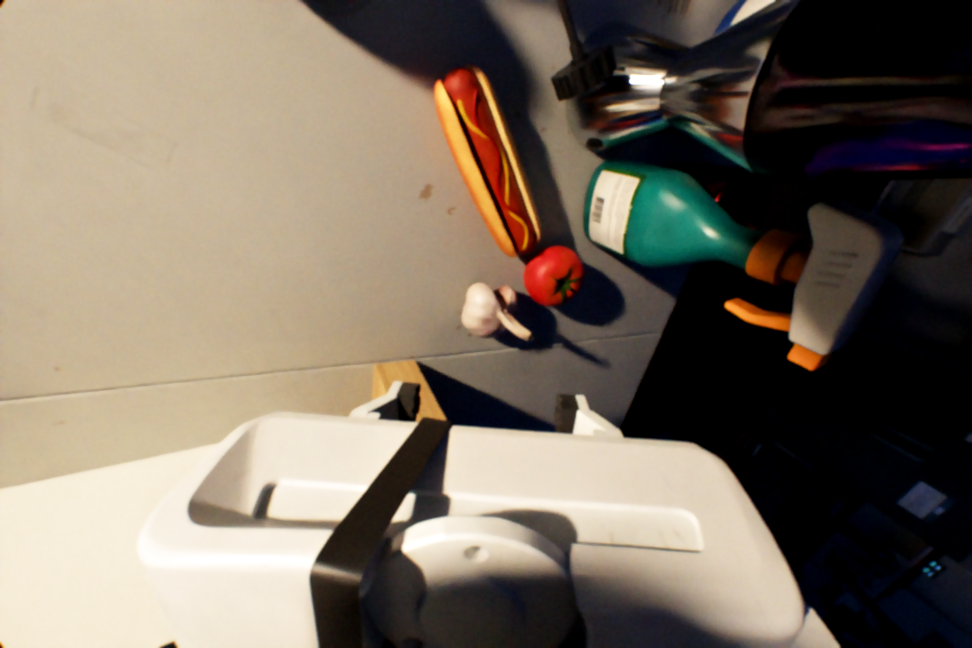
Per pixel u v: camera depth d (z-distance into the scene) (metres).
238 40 0.201
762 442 2.981
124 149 0.202
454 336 0.367
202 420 0.291
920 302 2.582
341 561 0.088
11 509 0.241
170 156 0.211
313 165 0.244
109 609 0.203
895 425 2.360
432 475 0.130
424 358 0.364
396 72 0.240
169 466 0.281
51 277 0.213
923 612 2.674
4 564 0.214
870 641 2.187
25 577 0.210
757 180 0.359
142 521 0.244
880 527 2.831
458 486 0.126
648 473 0.138
